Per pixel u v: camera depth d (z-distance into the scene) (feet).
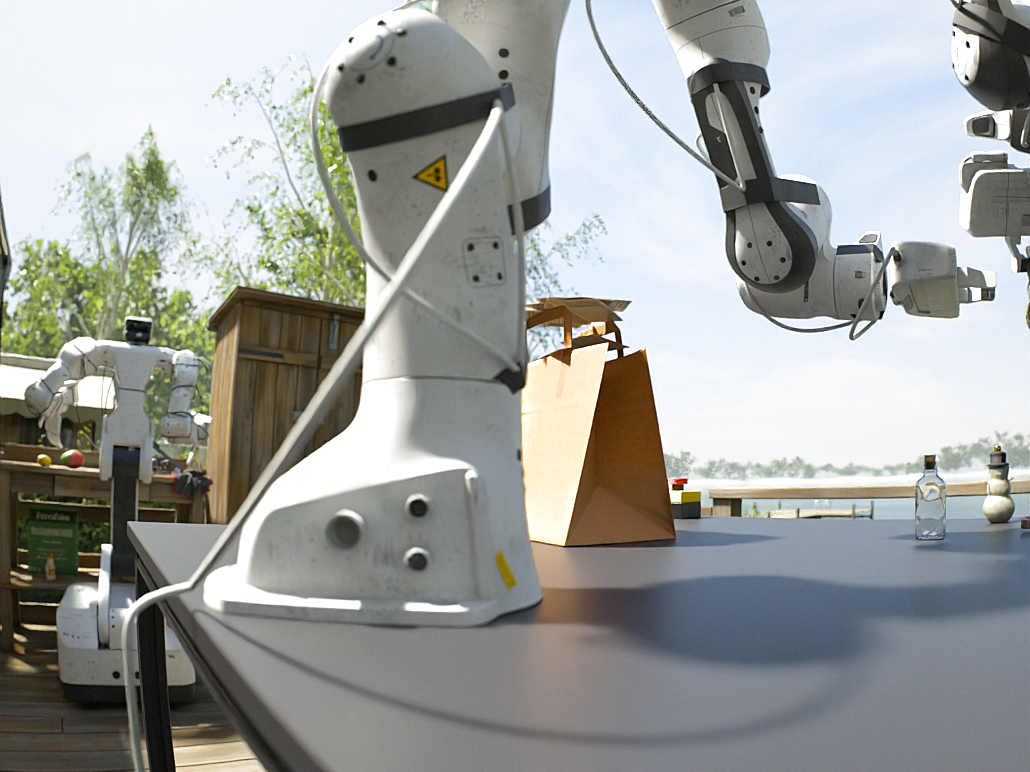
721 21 1.806
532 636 0.990
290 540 1.108
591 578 1.588
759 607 1.156
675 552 2.112
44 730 4.734
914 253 1.795
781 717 0.582
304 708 0.613
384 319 0.699
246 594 1.055
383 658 0.833
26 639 7.361
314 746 0.517
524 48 1.471
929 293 1.927
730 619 1.070
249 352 9.697
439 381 1.230
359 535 1.096
